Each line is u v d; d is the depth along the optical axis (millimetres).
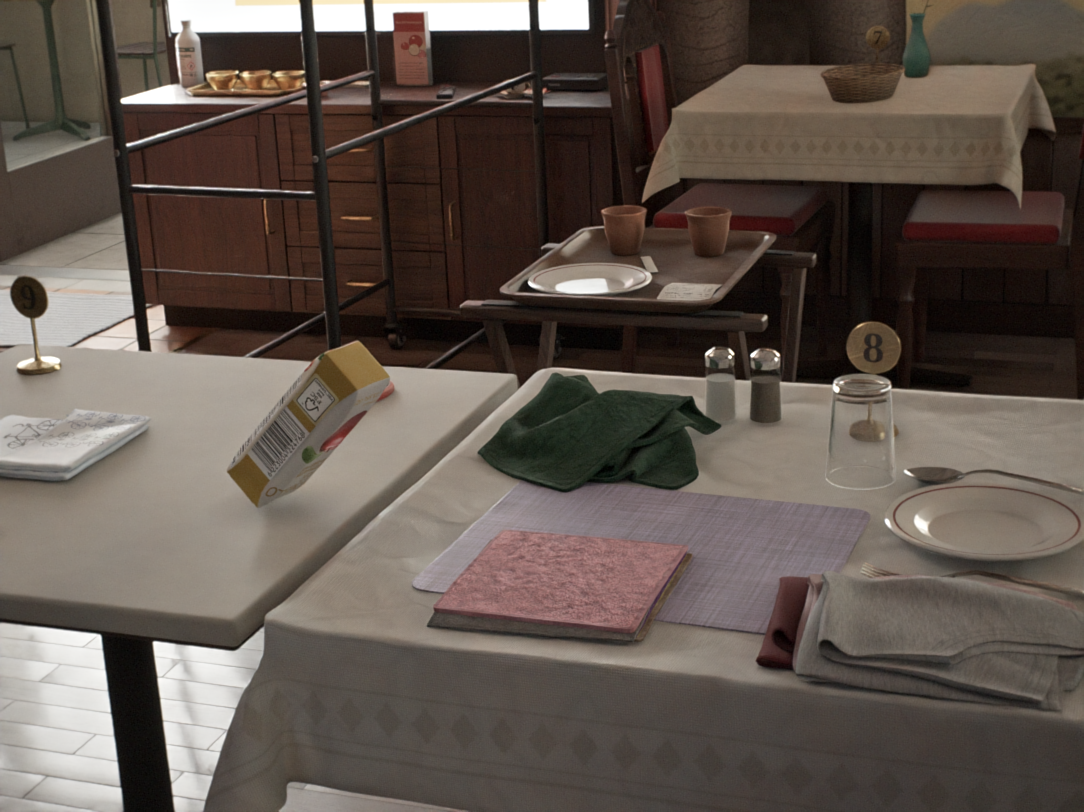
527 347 4997
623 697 1444
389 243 4916
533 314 2625
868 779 1396
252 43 5388
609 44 4312
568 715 1471
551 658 1457
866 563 1601
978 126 3909
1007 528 1679
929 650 1403
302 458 1774
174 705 3028
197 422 2114
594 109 4636
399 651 1498
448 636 1516
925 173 3979
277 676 1561
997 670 1384
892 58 4766
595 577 1596
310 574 1713
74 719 2996
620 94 4337
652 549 1652
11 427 2095
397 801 2696
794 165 4075
